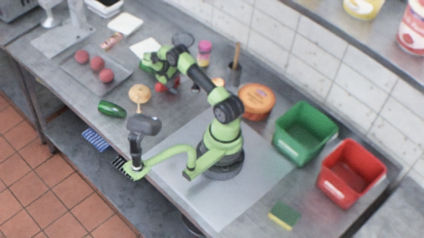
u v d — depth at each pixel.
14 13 2.089
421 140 1.172
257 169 1.479
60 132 2.578
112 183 2.352
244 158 1.458
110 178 2.368
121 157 2.399
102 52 1.886
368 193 1.370
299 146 1.372
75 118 2.604
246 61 1.668
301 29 1.340
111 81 1.789
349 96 1.341
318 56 1.352
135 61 1.842
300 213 1.394
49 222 2.613
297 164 1.452
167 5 1.860
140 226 2.209
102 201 2.604
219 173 1.452
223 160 1.410
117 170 2.382
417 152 1.213
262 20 1.468
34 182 2.761
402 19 0.844
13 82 2.851
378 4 0.882
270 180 1.451
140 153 1.120
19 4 2.065
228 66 1.640
